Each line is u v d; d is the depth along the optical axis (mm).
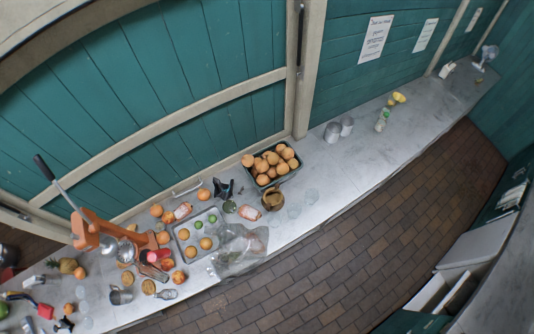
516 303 756
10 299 696
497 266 903
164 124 797
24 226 615
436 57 1517
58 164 621
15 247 1789
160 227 1076
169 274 1012
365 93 1434
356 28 871
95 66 483
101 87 543
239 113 1007
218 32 630
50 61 383
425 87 1677
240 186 1255
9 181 503
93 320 850
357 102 1481
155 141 852
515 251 923
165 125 804
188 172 1149
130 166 871
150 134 793
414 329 1056
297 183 1252
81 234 601
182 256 1039
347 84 1224
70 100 501
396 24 967
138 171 924
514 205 1266
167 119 787
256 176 1226
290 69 922
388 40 1054
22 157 494
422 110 1527
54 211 754
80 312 863
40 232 702
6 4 198
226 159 1230
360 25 865
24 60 322
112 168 814
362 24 865
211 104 854
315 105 1233
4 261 1539
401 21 963
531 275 816
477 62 2018
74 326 815
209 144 1066
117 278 987
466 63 1971
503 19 1497
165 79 664
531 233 958
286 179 1221
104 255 721
